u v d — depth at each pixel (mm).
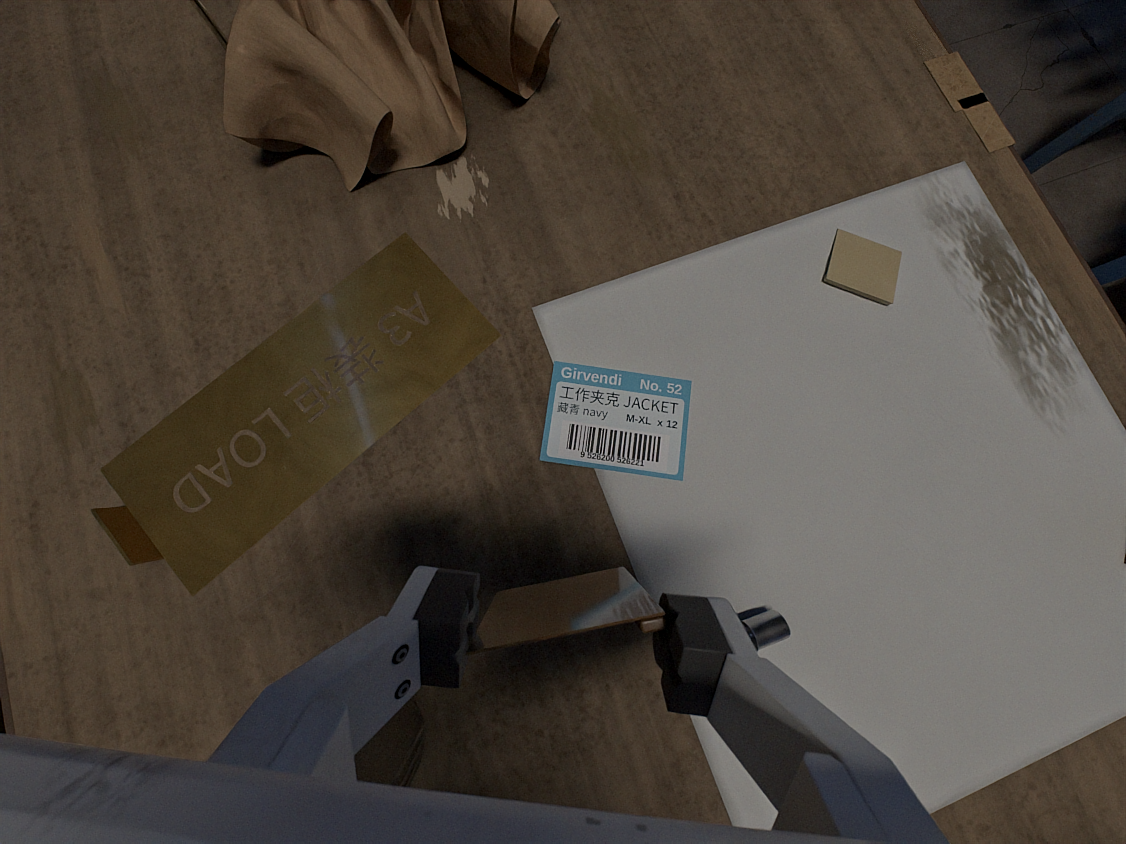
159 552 219
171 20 279
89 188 256
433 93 233
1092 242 1110
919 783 209
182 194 257
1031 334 252
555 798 205
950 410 242
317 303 245
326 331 242
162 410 234
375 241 254
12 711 206
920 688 216
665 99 275
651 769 208
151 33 277
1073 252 262
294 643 215
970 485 235
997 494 235
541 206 260
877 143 273
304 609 217
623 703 213
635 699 213
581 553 225
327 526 225
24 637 212
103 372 237
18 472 226
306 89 223
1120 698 217
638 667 216
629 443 235
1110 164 1154
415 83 232
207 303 245
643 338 246
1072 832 206
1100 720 215
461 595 80
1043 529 232
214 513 223
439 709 211
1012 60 1208
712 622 78
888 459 237
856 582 225
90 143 262
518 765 207
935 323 252
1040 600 225
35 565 218
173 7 281
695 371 243
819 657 218
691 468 234
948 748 212
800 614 222
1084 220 1121
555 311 248
